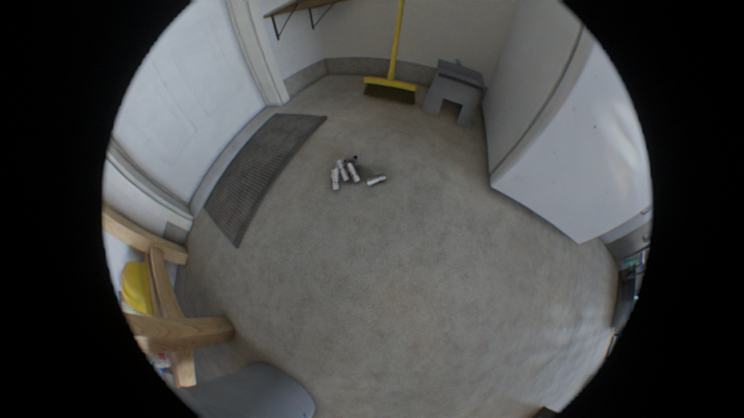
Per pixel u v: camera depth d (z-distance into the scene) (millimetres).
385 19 450
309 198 454
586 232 228
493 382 174
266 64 466
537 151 229
